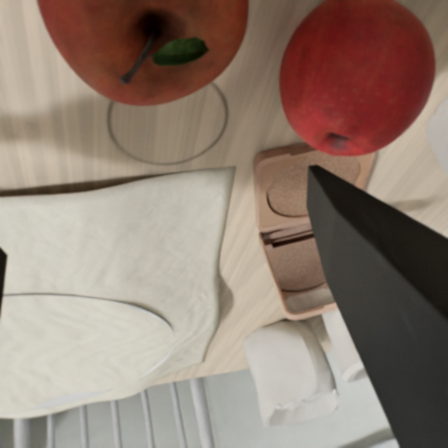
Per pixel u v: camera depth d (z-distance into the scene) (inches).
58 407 18.76
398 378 2.02
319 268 11.26
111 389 18.26
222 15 4.43
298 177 10.21
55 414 60.73
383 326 2.01
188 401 66.35
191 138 8.58
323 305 10.57
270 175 9.76
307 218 12.07
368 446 28.31
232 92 7.88
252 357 18.79
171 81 4.94
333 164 10.13
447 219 14.51
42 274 10.09
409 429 2.07
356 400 29.28
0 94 6.80
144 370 17.25
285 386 17.14
